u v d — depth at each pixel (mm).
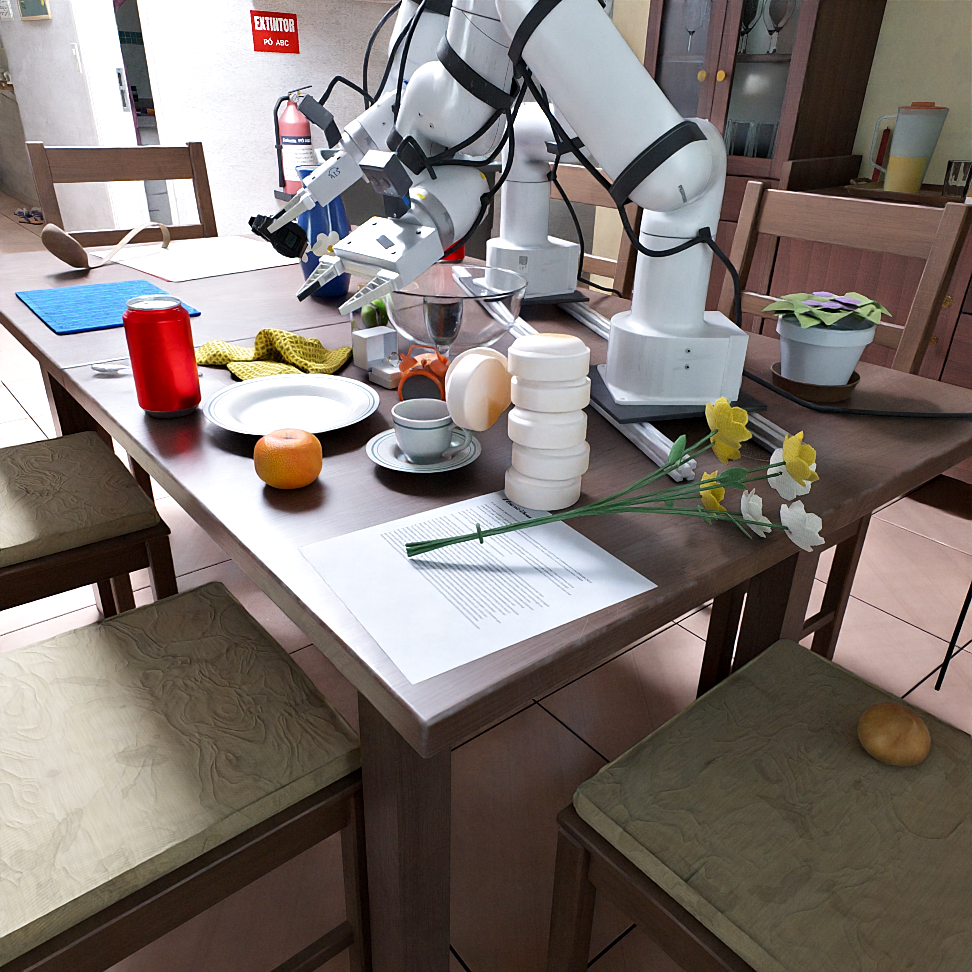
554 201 4557
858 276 2294
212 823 770
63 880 712
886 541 2204
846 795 811
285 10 3300
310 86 3375
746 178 2590
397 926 845
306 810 823
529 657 534
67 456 1482
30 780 808
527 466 706
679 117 720
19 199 7323
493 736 1514
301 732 870
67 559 1244
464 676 516
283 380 958
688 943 739
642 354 874
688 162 724
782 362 1004
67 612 1836
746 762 843
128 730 870
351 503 722
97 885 712
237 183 3422
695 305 869
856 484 780
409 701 494
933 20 2403
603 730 1534
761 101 2854
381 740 749
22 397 3017
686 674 1686
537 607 585
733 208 2652
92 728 873
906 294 2207
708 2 2849
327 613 573
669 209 760
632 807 793
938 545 2192
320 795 840
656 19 2697
